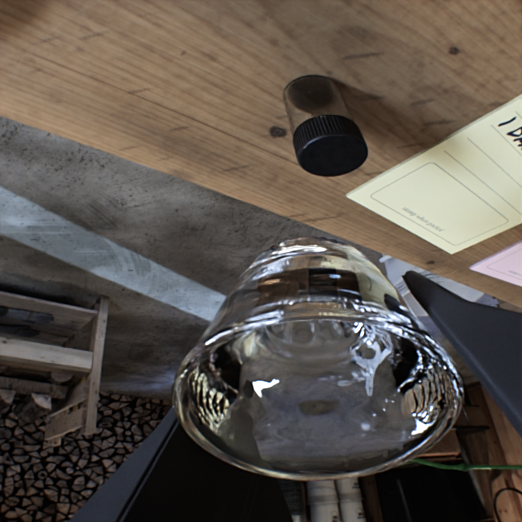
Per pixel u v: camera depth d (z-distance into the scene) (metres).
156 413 3.654
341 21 0.149
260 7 0.142
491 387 0.051
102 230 1.590
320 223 0.262
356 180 0.230
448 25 0.151
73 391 1.809
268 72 0.168
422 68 0.169
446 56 0.164
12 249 1.647
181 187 1.422
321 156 0.149
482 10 0.146
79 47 0.150
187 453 0.085
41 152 1.229
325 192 0.237
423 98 0.183
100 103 0.174
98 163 1.293
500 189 0.240
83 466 3.026
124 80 0.165
